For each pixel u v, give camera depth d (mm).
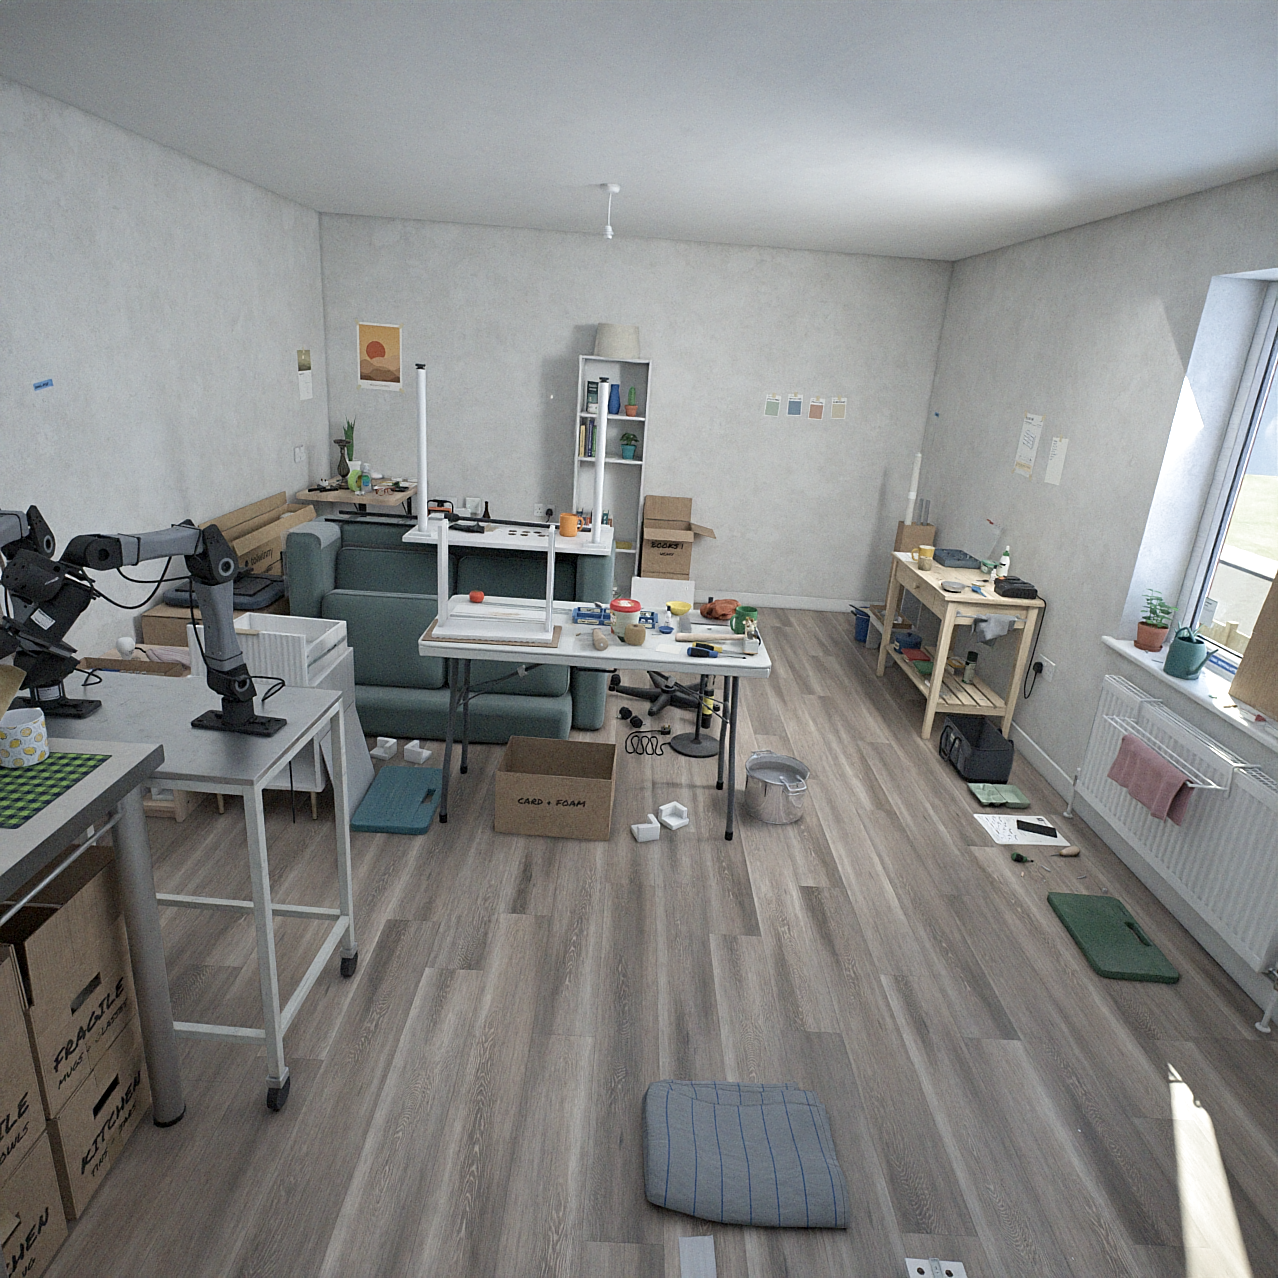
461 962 2422
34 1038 1508
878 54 1931
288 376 5002
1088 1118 2062
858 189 3422
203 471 4086
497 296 5452
